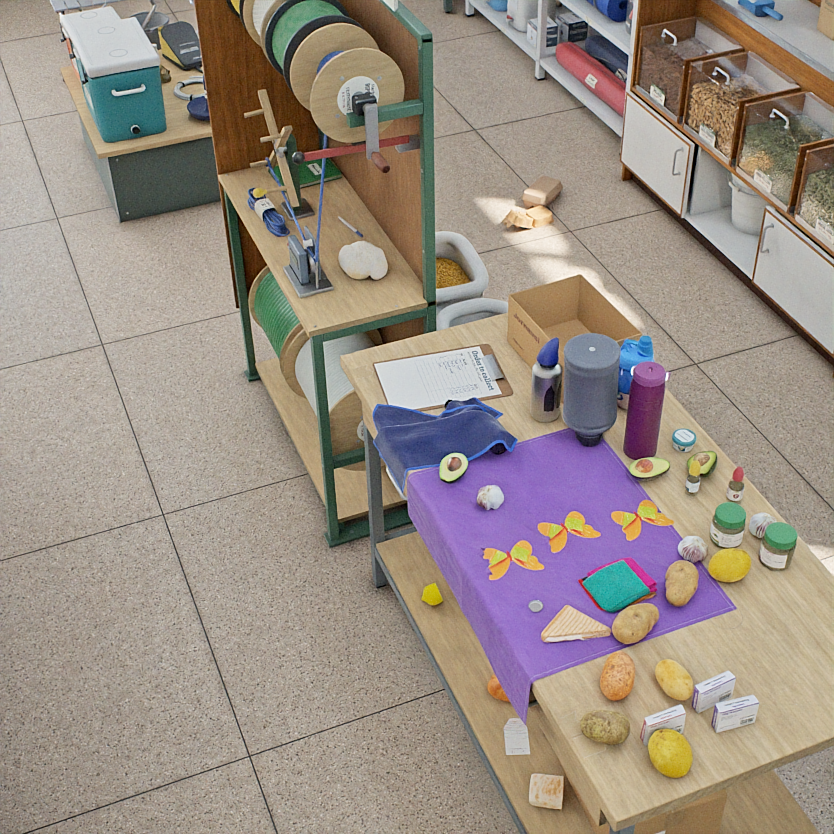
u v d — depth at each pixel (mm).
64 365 4754
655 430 2963
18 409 4560
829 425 4411
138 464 4322
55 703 3561
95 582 3910
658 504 2907
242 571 3934
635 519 2868
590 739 2420
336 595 3851
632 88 5432
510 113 6249
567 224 5451
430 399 3206
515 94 6406
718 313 4932
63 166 5922
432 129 3242
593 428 2979
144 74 5191
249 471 4285
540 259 5246
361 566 3941
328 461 3798
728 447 4333
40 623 3787
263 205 3896
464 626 3491
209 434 4435
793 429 4399
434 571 3650
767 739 2413
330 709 3528
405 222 3645
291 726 3487
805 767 3357
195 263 5270
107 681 3617
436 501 2924
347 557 3971
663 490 2942
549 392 3069
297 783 3348
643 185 5642
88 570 3949
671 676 2467
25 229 5500
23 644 3727
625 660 2495
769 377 4622
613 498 2923
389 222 3790
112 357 4786
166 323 4948
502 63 6686
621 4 5785
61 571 3948
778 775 3340
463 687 3332
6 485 4254
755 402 4514
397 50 3332
